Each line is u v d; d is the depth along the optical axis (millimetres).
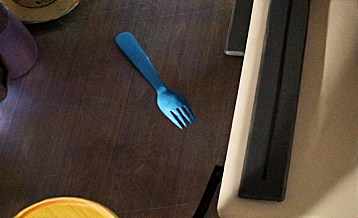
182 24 856
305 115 503
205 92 812
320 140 494
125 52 832
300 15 533
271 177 475
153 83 816
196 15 861
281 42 523
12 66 804
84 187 769
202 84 817
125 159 781
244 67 528
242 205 476
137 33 854
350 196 474
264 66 514
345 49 526
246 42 551
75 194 766
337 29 534
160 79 818
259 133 491
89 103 815
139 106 809
